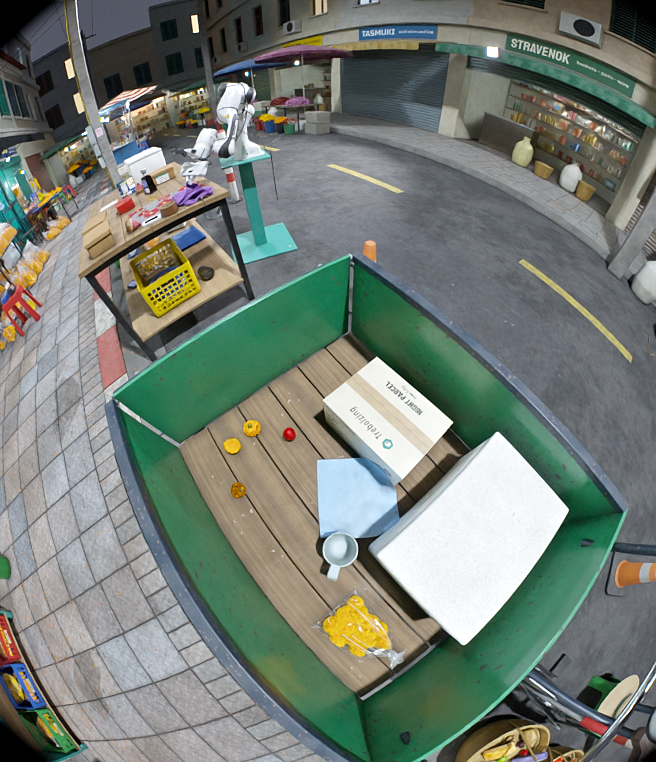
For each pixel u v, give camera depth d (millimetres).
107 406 514
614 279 2201
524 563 458
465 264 2017
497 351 1575
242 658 305
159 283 1297
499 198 2923
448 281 1892
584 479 476
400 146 3870
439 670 424
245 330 710
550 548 551
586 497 487
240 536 706
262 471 807
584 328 1727
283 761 457
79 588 806
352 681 491
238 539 701
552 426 499
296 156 3573
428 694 356
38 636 517
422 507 595
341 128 4478
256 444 850
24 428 1243
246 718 599
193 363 659
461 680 343
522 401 545
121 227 1025
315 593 632
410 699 370
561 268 2140
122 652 676
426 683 401
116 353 1570
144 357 1548
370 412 737
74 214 3640
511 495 540
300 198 2608
